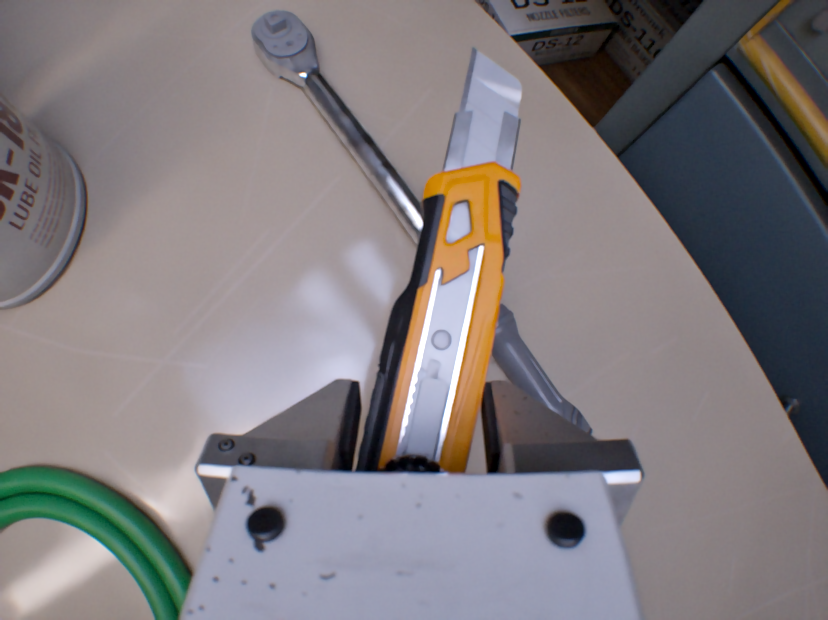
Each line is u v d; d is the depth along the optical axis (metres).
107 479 0.234
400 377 0.130
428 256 0.135
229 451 0.099
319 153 0.282
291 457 0.098
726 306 0.380
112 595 0.221
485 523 0.072
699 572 0.254
